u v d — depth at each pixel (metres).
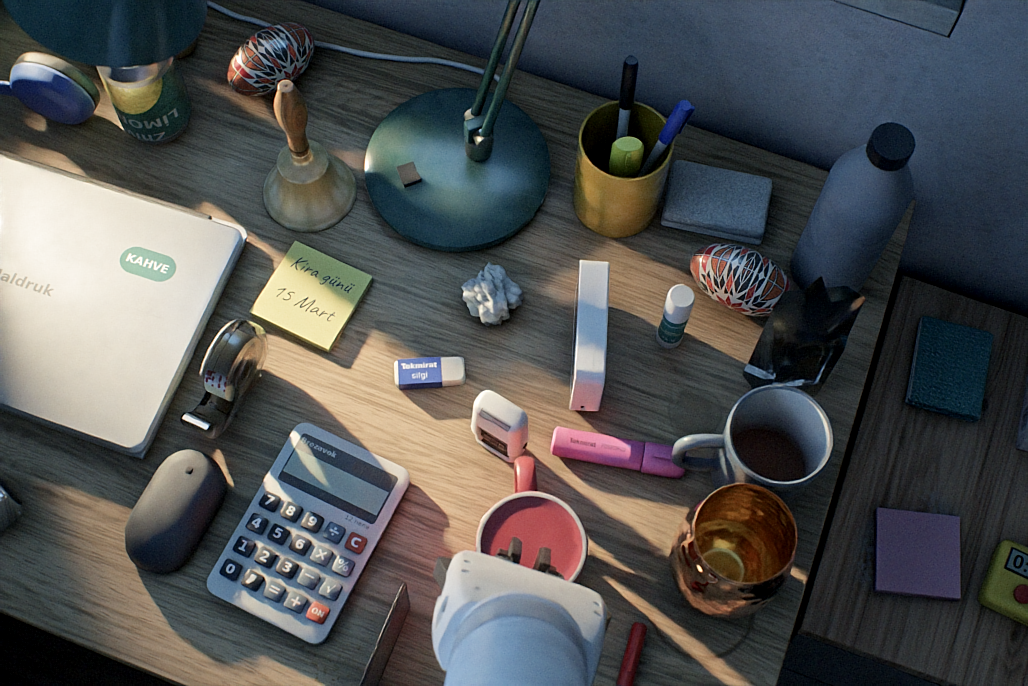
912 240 1.284
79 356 1.100
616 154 1.089
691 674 1.025
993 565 1.174
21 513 1.062
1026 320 1.296
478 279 1.117
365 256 1.166
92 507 1.071
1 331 1.108
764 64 1.137
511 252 1.170
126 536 1.041
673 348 1.136
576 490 1.084
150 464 1.086
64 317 1.114
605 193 1.113
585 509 1.077
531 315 1.146
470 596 0.759
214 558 1.056
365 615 1.040
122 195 1.162
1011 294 1.302
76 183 1.166
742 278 1.106
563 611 0.746
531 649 0.664
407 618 1.039
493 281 1.114
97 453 1.089
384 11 1.271
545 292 1.155
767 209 1.169
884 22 1.038
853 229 1.037
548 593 0.796
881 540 1.193
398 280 1.157
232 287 1.152
